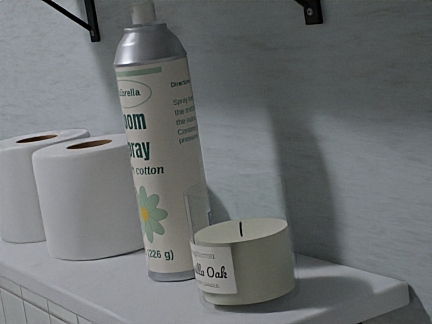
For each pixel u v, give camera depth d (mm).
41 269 903
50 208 916
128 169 908
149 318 717
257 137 851
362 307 695
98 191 897
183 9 913
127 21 1017
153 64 771
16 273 922
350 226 764
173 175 785
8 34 1328
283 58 793
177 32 932
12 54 1331
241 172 886
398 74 680
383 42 686
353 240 764
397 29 671
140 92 776
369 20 694
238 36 843
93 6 1073
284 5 776
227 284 693
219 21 864
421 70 659
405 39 666
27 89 1311
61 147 952
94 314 772
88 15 1084
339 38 726
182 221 792
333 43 734
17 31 1296
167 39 779
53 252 929
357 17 704
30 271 901
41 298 1425
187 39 919
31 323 1490
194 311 718
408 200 699
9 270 939
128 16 1013
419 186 686
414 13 654
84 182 895
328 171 773
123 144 908
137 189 803
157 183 787
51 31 1197
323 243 800
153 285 799
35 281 879
